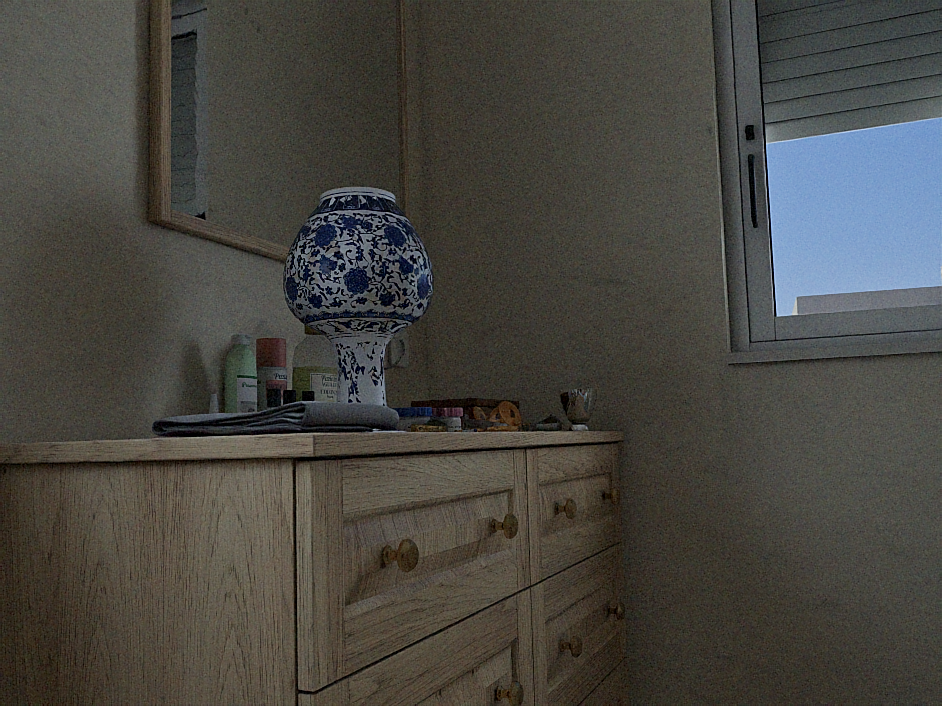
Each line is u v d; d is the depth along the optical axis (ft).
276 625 2.652
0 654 3.089
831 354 5.745
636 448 6.269
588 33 6.646
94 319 3.882
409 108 6.950
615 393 6.358
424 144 7.127
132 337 4.083
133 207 4.141
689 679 6.009
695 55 6.314
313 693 2.607
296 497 2.663
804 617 5.755
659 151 6.364
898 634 5.535
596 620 5.410
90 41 3.962
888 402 5.655
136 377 4.091
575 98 6.648
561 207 6.627
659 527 6.164
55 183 3.734
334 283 3.964
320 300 4.006
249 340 4.531
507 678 4.005
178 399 4.339
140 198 4.187
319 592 2.647
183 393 4.374
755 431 5.961
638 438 6.269
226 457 2.724
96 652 2.919
